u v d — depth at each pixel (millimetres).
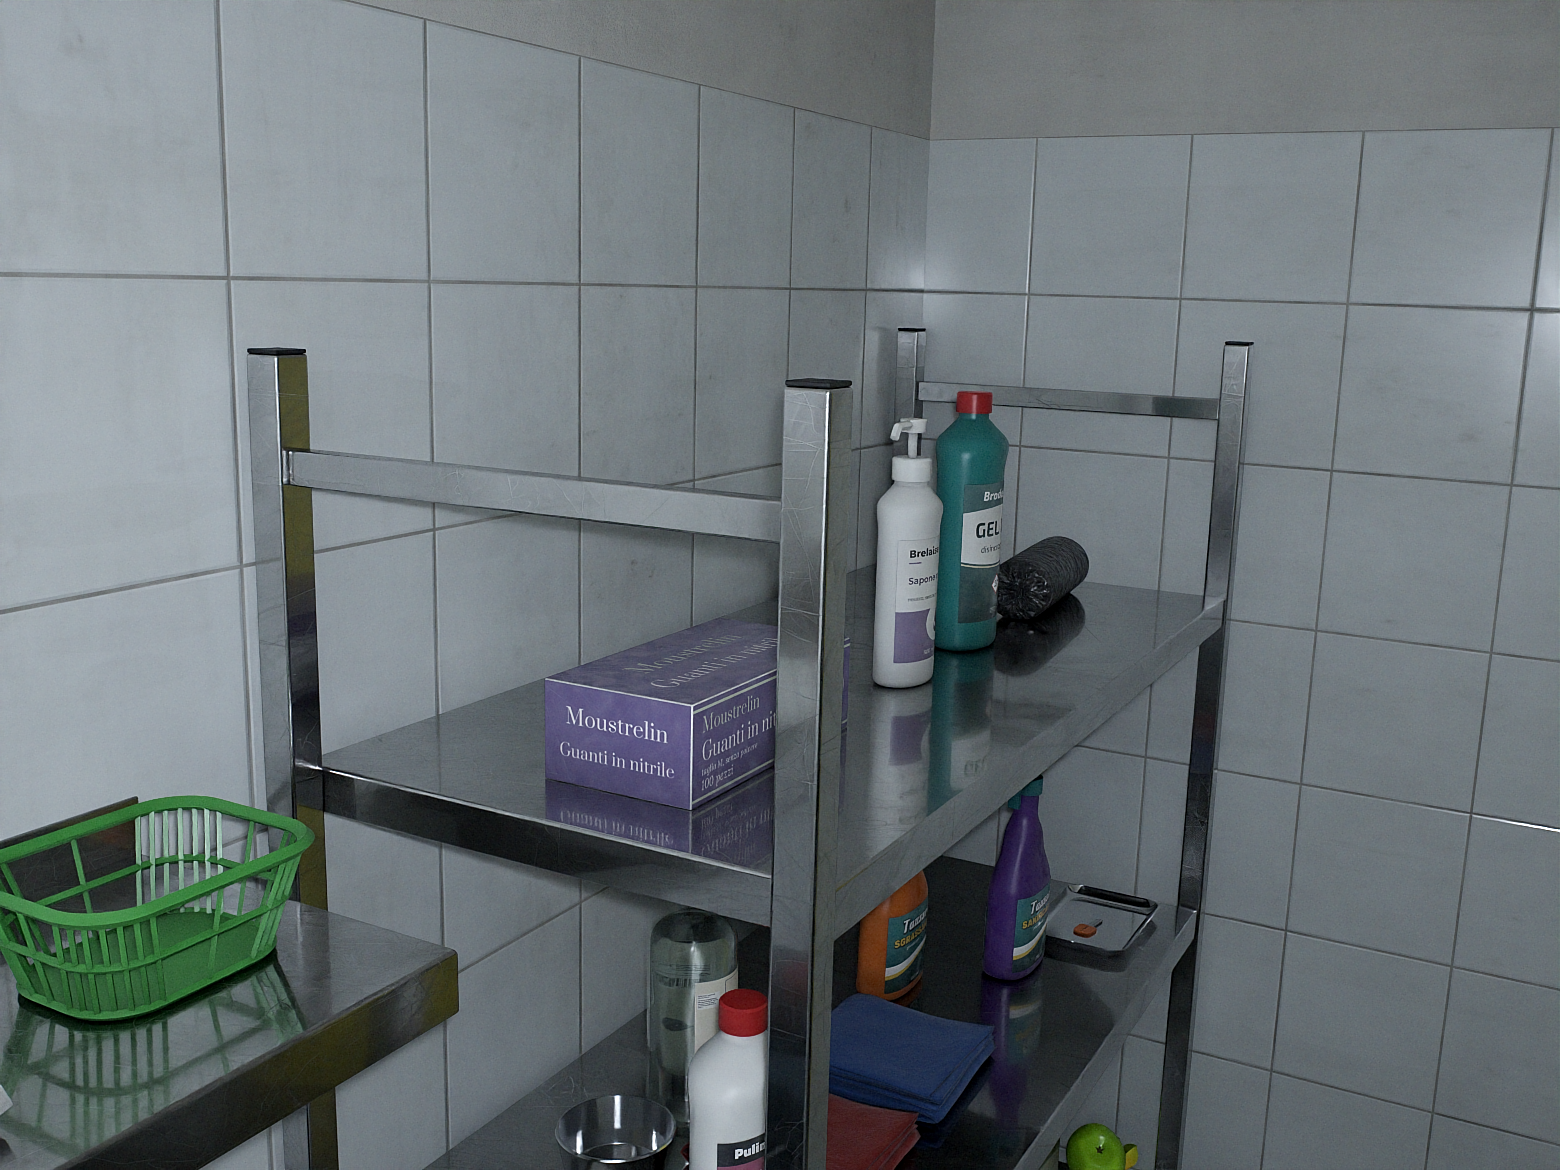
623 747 1038
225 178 999
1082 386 1941
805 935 869
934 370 2038
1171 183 1845
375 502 1159
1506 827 1776
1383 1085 1896
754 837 973
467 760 1112
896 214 1923
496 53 1220
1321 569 1832
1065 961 1710
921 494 1320
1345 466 1799
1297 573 1847
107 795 974
